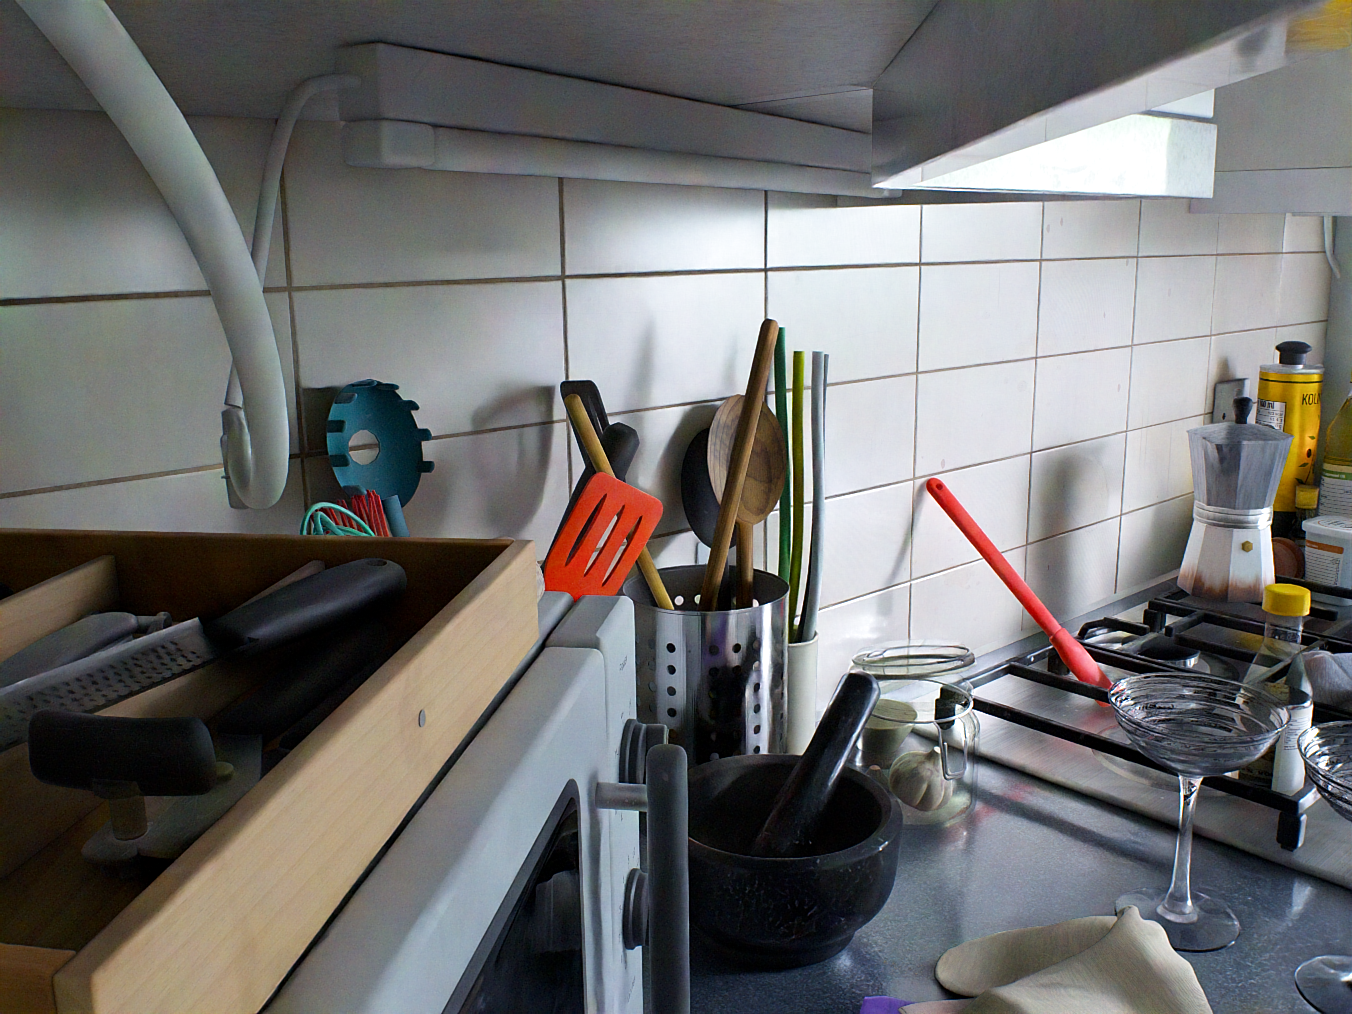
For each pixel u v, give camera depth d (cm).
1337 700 97.9
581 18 38.9
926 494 115.3
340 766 31.4
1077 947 70.2
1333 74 126.5
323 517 68.1
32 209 60.9
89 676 36.8
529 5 36.5
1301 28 13.1
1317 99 128.1
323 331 72.5
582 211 83.8
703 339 93.1
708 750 83.8
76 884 31.5
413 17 38.1
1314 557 140.3
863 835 77.4
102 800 36.1
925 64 38.9
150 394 66.3
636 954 61.8
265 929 27.2
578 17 38.7
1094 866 82.6
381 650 47.2
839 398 104.7
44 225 61.4
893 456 111.0
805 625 98.4
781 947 69.1
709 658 82.3
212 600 53.2
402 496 75.5
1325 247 168.7
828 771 76.7
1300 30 13.2
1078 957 67.6
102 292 63.8
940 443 115.5
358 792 32.6
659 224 88.5
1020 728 104.1
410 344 76.5
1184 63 15.9
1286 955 71.7
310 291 71.6
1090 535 137.4
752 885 67.5
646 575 81.0
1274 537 146.9
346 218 72.4
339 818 31.3
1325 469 148.9
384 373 75.6
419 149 44.2
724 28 41.1
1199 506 127.6
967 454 118.7
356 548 51.7
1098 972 66.8
